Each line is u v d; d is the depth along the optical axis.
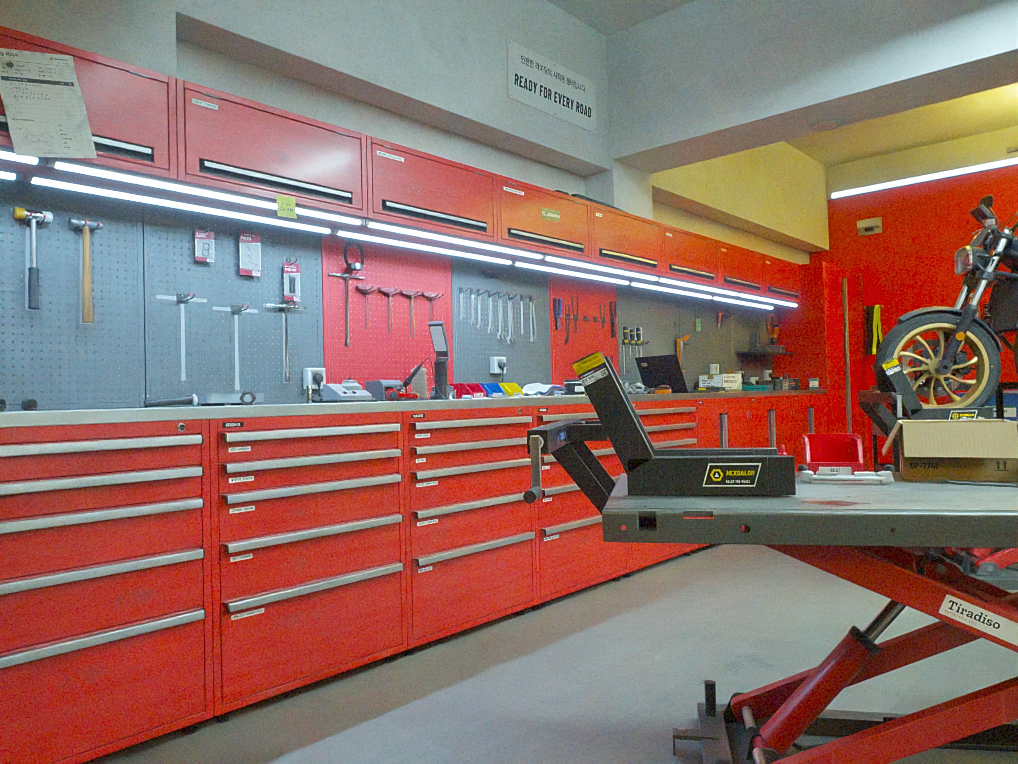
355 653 2.636
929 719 1.619
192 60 2.757
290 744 2.144
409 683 2.581
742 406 5.006
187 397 2.417
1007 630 1.531
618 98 4.400
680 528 1.572
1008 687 1.593
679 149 4.278
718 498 1.743
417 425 2.843
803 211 6.714
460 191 3.359
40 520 1.900
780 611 3.311
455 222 3.354
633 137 4.331
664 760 1.998
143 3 2.425
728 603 3.455
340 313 3.180
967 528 1.465
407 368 3.445
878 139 6.437
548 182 4.301
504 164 4.023
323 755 2.073
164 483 2.163
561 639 3.005
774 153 6.268
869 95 3.554
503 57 3.757
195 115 2.459
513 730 2.199
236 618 2.312
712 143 4.188
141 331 2.569
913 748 1.624
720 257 5.245
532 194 3.734
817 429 6.012
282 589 2.427
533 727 2.215
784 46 3.742
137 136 2.319
